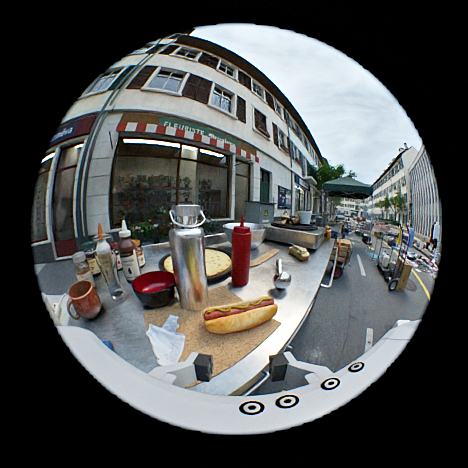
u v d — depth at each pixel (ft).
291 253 2.019
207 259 1.654
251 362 0.416
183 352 0.432
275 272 1.458
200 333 0.598
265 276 1.374
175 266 0.727
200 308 0.802
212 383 0.272
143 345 0.390
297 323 0.670
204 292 0.822
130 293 0.819
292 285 1.160
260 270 1.520
